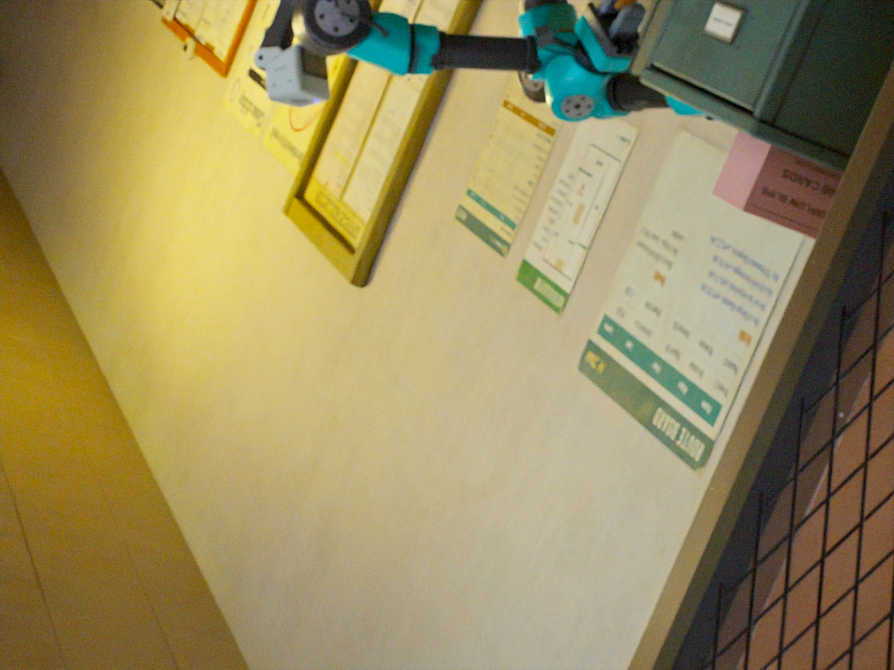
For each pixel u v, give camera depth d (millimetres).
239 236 7570
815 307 2377
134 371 8210
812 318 2376
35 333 8781
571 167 5296
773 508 2393
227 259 7609
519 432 5084
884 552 2496
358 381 6110
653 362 4608
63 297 9580
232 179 7874
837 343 2367
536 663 4646
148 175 8986
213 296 7615
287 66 4114
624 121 5122
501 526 5008
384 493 5684
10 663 5507
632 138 5049
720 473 2534
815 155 2931
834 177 3193
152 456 7646
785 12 2924
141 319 8360
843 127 2931
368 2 3881
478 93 6006
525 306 5281
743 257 4414
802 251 4226
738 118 2947
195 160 8409
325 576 5861
